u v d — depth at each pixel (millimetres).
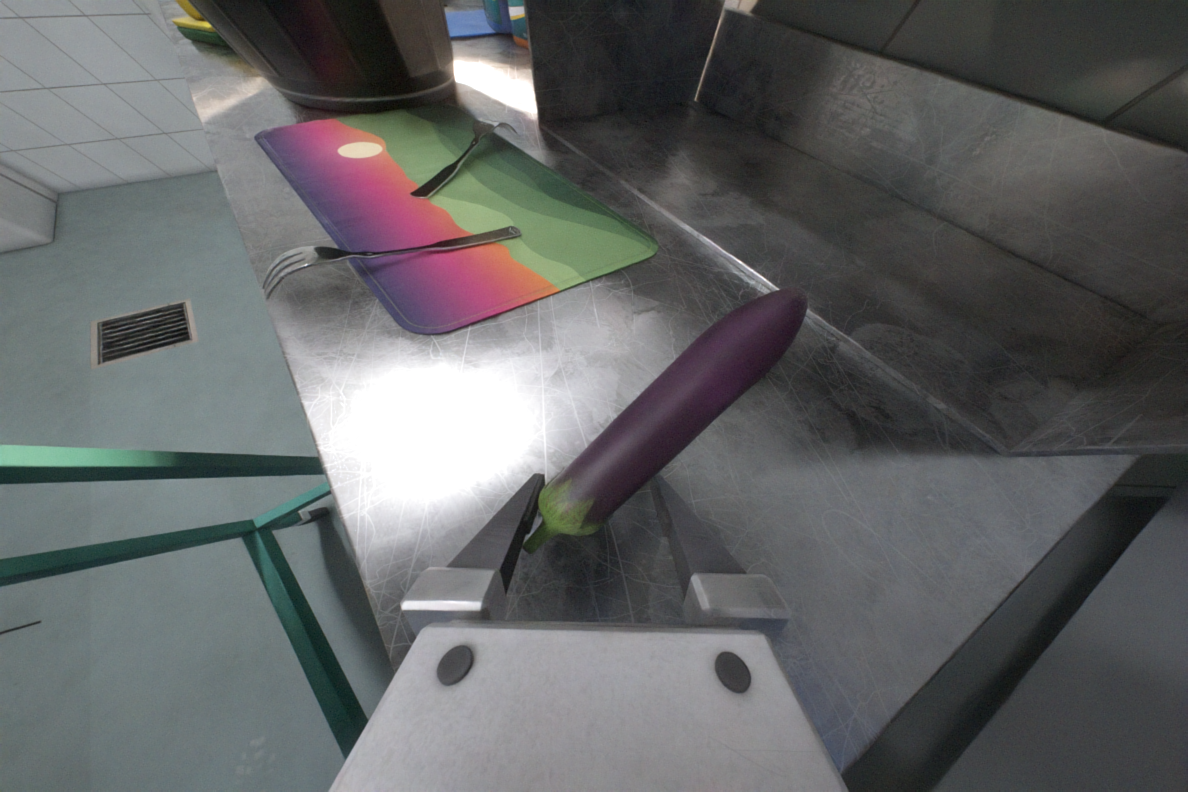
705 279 225
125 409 953
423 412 160
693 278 225
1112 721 113
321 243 222
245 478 872
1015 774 112
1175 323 212
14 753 597
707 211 260
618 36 292
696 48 332
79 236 1326
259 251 214
